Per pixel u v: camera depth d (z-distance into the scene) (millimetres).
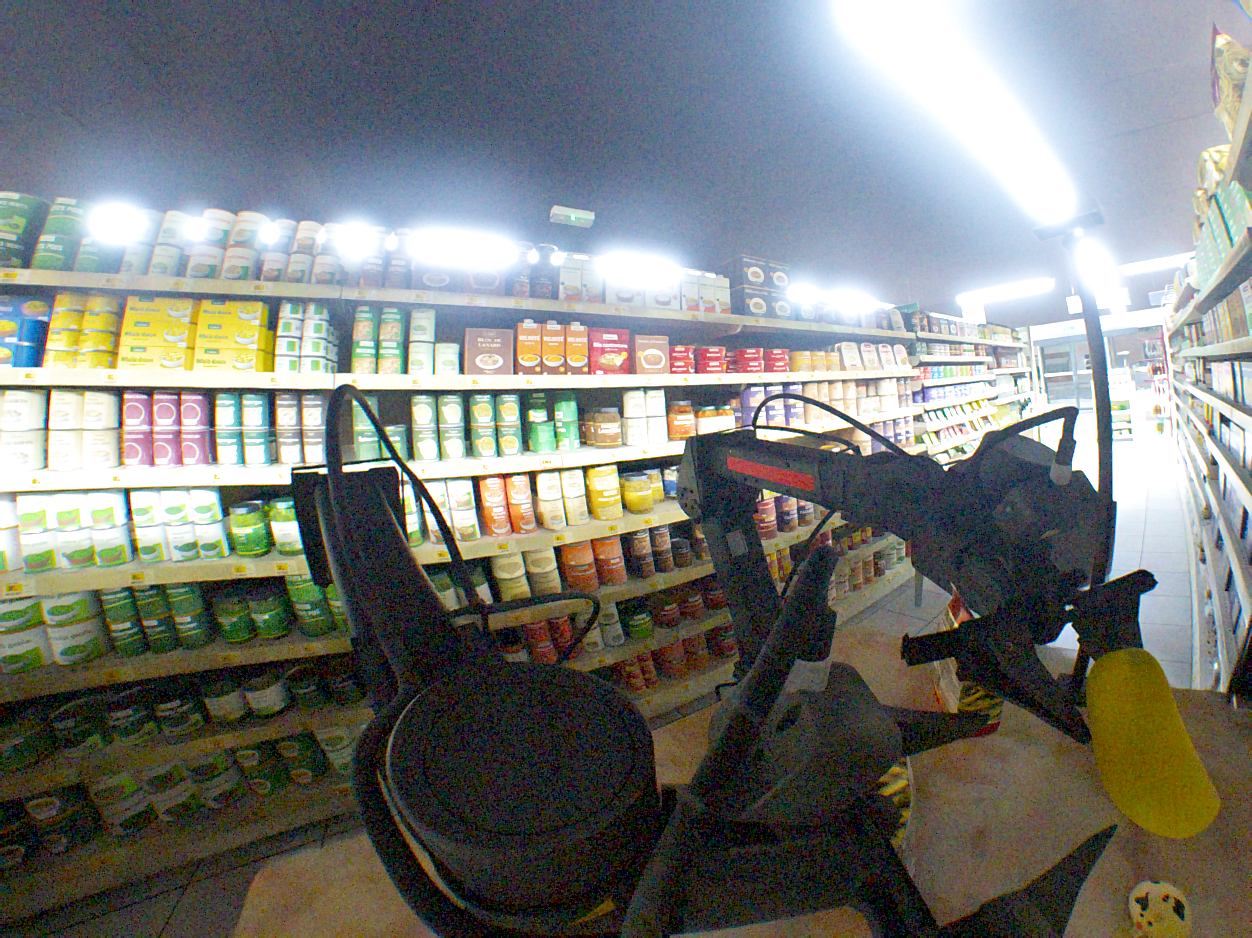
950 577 1530
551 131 1715
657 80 1480
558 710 65
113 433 285
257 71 654
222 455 469
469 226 2593
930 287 5857
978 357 3263
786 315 1877
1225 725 184
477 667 71
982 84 1555
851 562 1872
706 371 1585
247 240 553
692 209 2887
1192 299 1564
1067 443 176
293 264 653
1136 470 3646
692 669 1253
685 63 1393
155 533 305
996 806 190
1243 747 149
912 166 2402
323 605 556
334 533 146
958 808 198
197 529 380
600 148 1952
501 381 1017
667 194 2607
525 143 1766
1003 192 2750
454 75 1144
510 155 1843
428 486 851
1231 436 1029
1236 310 831
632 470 1414
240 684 322
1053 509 170
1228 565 826
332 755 370
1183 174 2159
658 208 2808
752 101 1707
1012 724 310
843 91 1658
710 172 2372
